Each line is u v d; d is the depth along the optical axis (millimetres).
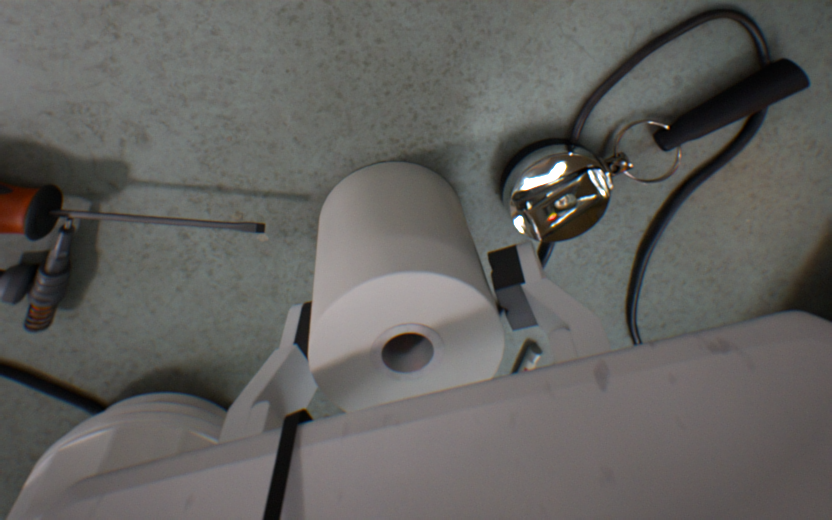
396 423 115
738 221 211
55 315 200
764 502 82
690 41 186
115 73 174
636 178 189
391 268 137
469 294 139
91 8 167
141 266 196
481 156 193
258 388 148
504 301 149
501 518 93
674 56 187
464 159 193
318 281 155
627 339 225
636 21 182
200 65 175
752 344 102
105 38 170
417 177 182
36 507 173
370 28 176
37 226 165
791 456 86
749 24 182
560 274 212
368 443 114
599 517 88
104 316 202
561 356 122
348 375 144
